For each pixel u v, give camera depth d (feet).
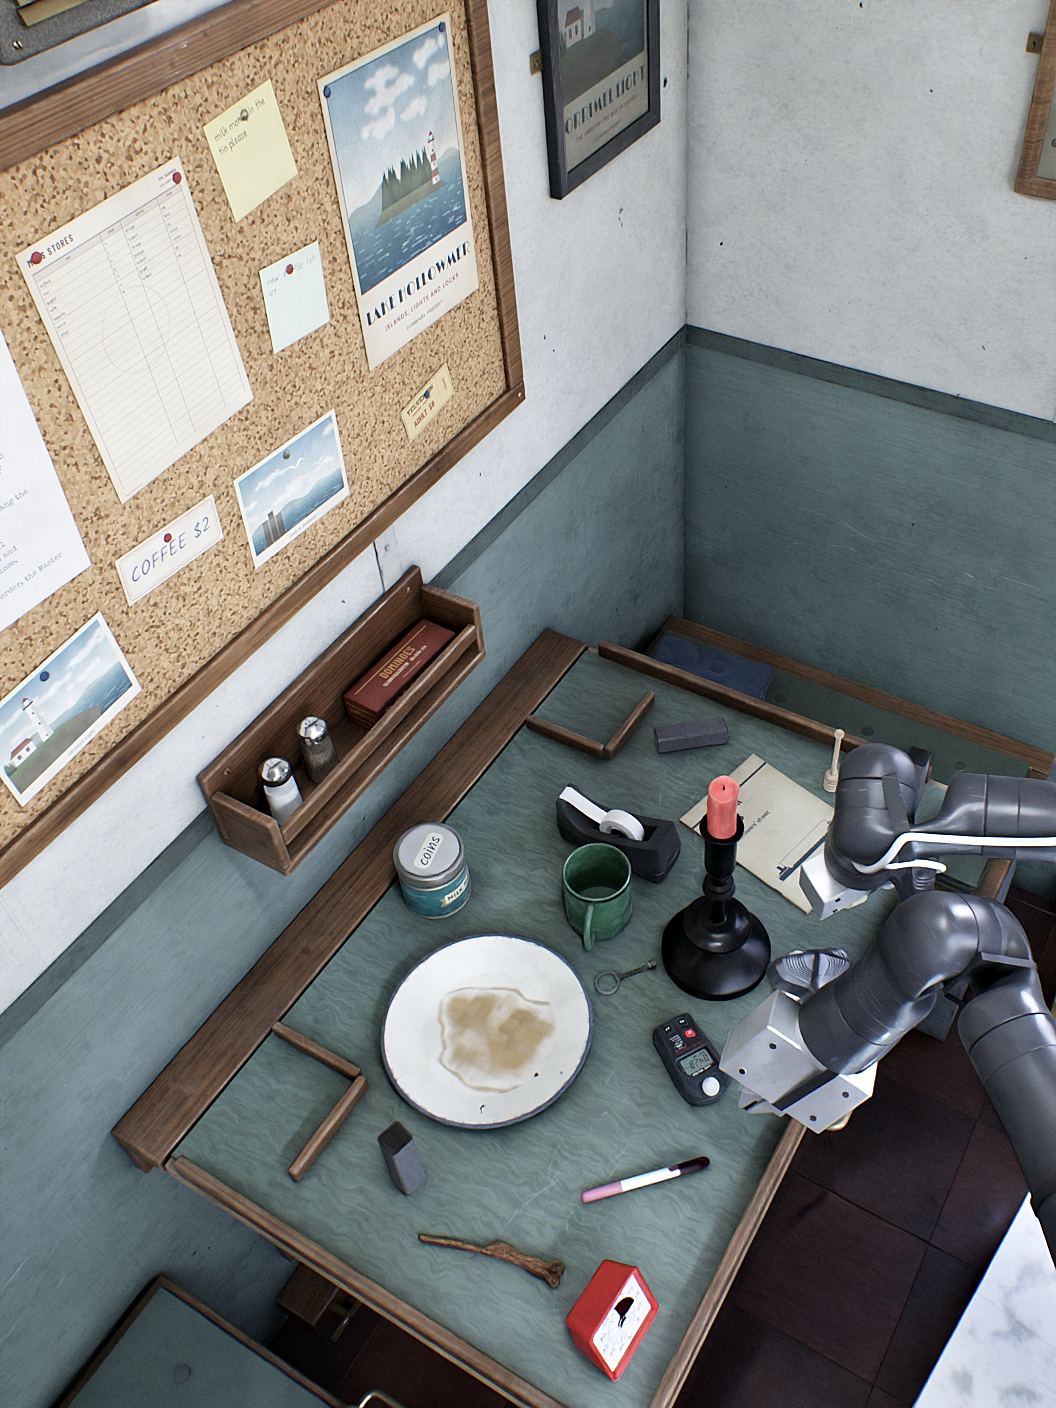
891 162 5.428
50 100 2.911
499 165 4.528
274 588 4.263
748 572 7.448
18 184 2.940
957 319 5.737
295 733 4.648
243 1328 5.989
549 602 6.238
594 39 4.855
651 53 5.228
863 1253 6.490
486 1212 4.295
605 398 6.024
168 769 4.161
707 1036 4.722
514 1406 6.056
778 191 5.786
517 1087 4.594
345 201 3.921
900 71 5.166
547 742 5.763
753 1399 6.040
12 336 3.061
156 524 3.688
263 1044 4.758
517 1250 4.177
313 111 3.680
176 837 4.314
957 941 3.196
